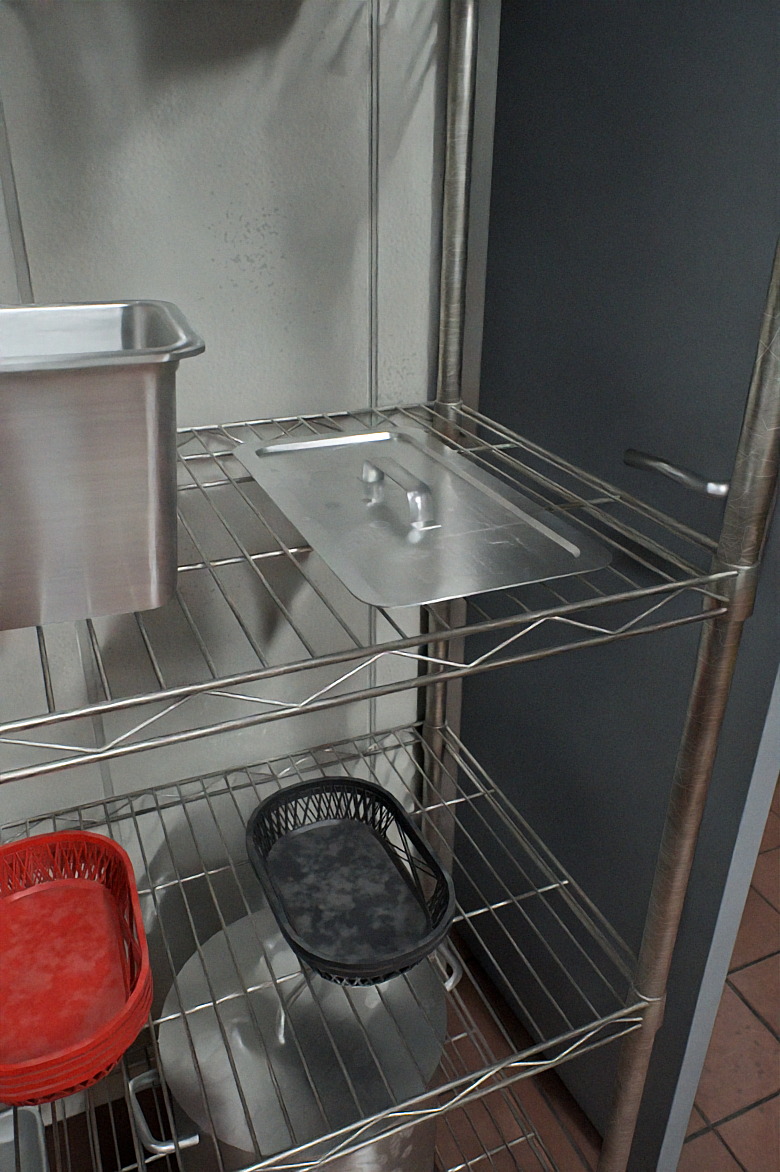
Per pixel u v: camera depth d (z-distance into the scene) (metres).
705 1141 1.276
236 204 0.766
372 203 0.814
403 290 0.858
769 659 0.821
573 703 1.126
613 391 0.945
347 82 0.761
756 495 0.537
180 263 0.768
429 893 1.197
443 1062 1.381
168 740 0.440
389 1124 0.796
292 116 0.755
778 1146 1.271
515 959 1.411
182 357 0.420
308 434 0.882
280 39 0.727
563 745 1.165
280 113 0.750
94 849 0.802
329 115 0.766
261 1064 0.835
